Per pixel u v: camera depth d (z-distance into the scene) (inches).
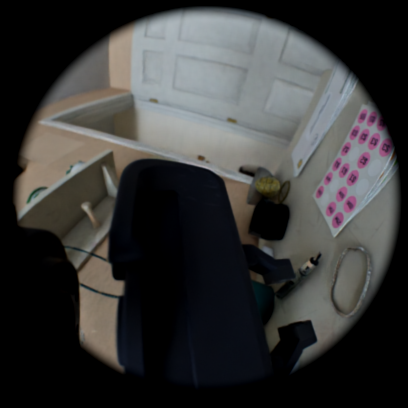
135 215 3.06
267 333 10.04
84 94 54.38
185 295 2.95
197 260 3.36
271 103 51.17
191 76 52.15
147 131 76.86
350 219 6.75
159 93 57.76
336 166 8.75
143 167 3.88
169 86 55.56
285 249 12.20
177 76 53.29
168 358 2.29
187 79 52.99
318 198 9.73
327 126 10.83
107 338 10.99
